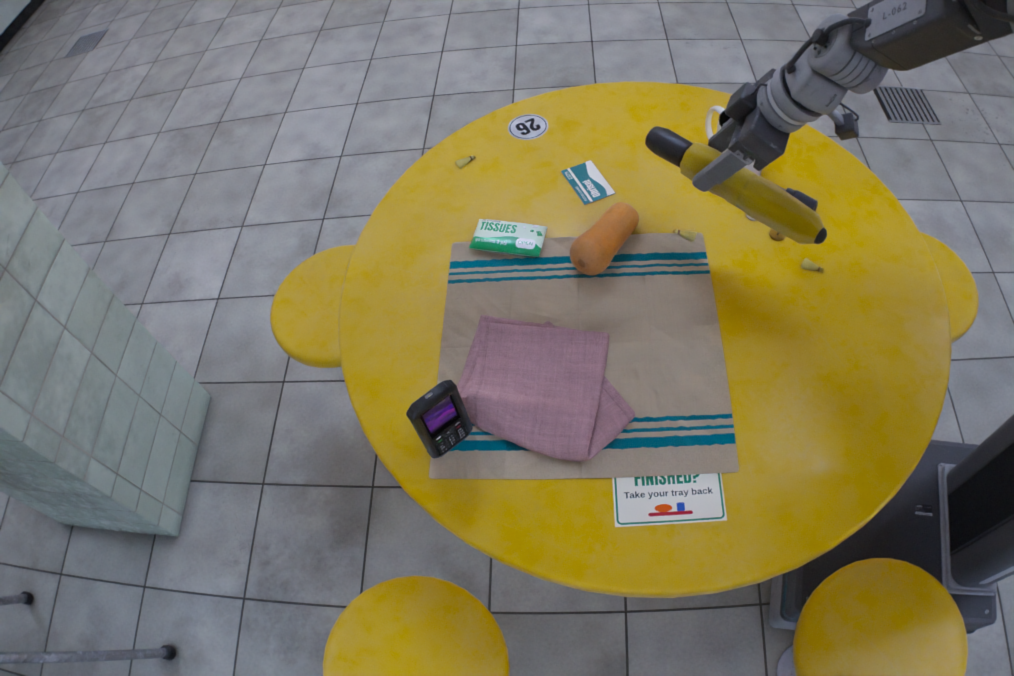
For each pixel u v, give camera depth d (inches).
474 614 39.08
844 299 35.02
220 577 58.66
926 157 80.77
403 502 61.77
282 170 88.59
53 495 52.52
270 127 94.38
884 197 38.82
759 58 93.96
